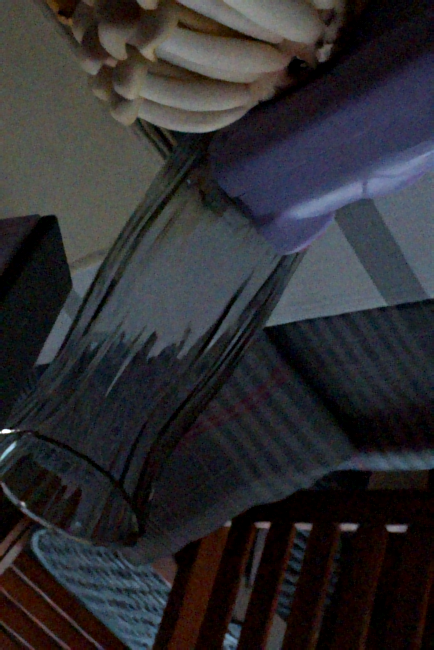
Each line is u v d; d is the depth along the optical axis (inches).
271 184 13.15
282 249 14.05
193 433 40.64
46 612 68.95
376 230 17.38
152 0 10.21
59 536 56.99
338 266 18.52
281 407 40.21
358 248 17.92
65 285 3.98
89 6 12.17
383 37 10.89
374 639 94.94
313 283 19.21
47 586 69.57
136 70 11.23
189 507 41.86
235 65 11.13
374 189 12.45
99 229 20.96
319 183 12.68
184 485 41.47
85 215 20.83
